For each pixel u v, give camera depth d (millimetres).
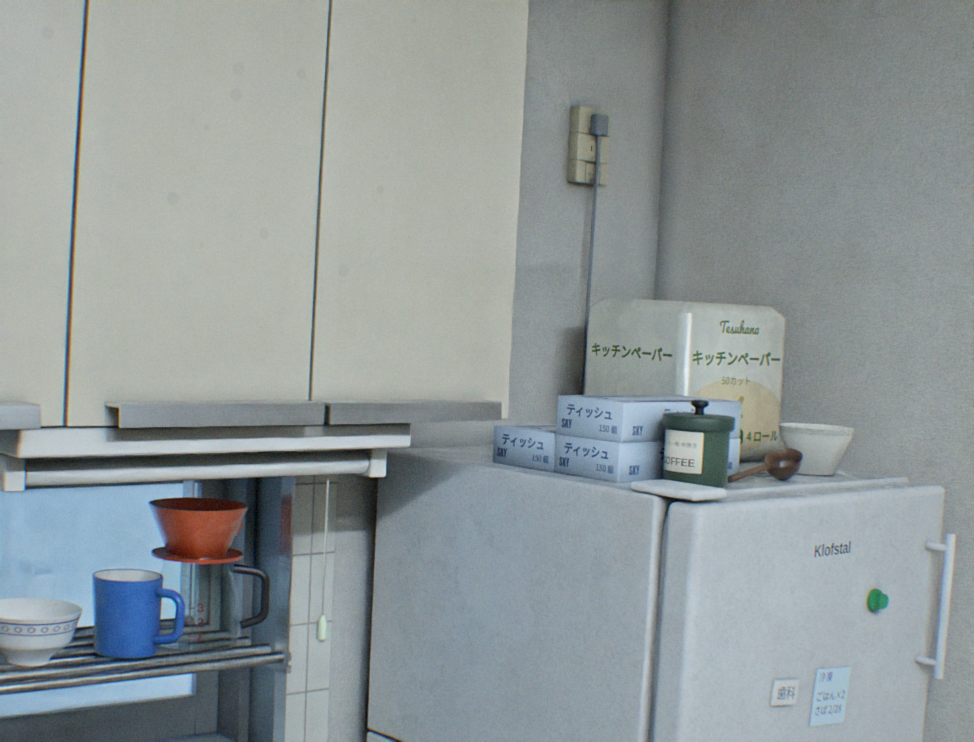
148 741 2212
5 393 1543
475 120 1915
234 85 1689
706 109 2573
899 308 2300
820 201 2405
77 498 2113
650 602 1879
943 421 2244
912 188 2281
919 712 2176
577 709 1965
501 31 1932
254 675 2235
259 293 1732
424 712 2185
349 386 1823
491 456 2234
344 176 1795
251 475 1803
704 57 2575
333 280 1796
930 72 2254
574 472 2042
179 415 1639
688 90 2602
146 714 2195
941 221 2244
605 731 1929
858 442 2354
